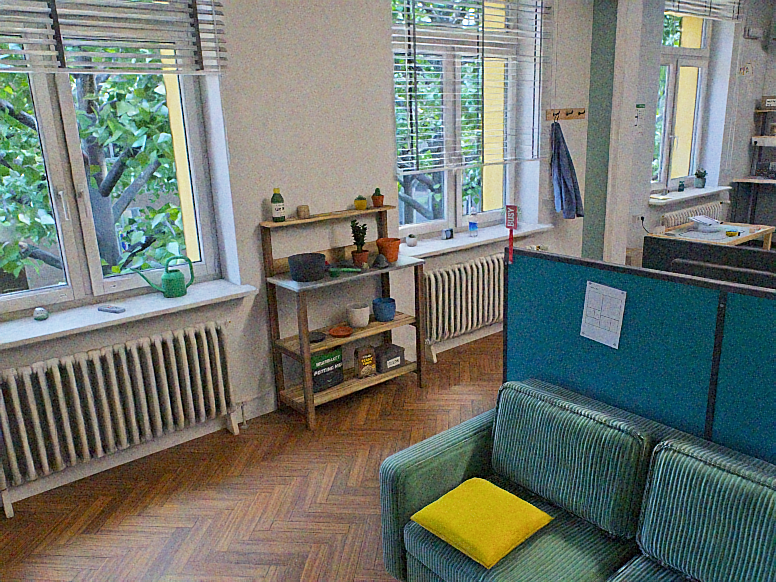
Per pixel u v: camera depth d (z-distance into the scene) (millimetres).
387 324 3846
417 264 3772
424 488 2076
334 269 3507
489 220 5045
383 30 3784
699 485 1641
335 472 3090
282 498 2892
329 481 3014
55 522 2782
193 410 3306
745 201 7624
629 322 2012
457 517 1876
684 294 1848
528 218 5166
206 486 3015
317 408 3795
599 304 2085
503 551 1772
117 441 3130
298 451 3304
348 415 3689
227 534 2652
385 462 2067
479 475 2261
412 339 4442
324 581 2356
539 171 4990
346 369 4021
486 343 4774
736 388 1782
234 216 3398
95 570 2466
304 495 2909
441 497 2000
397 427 3519
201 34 3247
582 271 2115
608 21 4948
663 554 1728
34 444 2970
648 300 1944
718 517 1608
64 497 2972
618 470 1829
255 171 3426
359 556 2484
